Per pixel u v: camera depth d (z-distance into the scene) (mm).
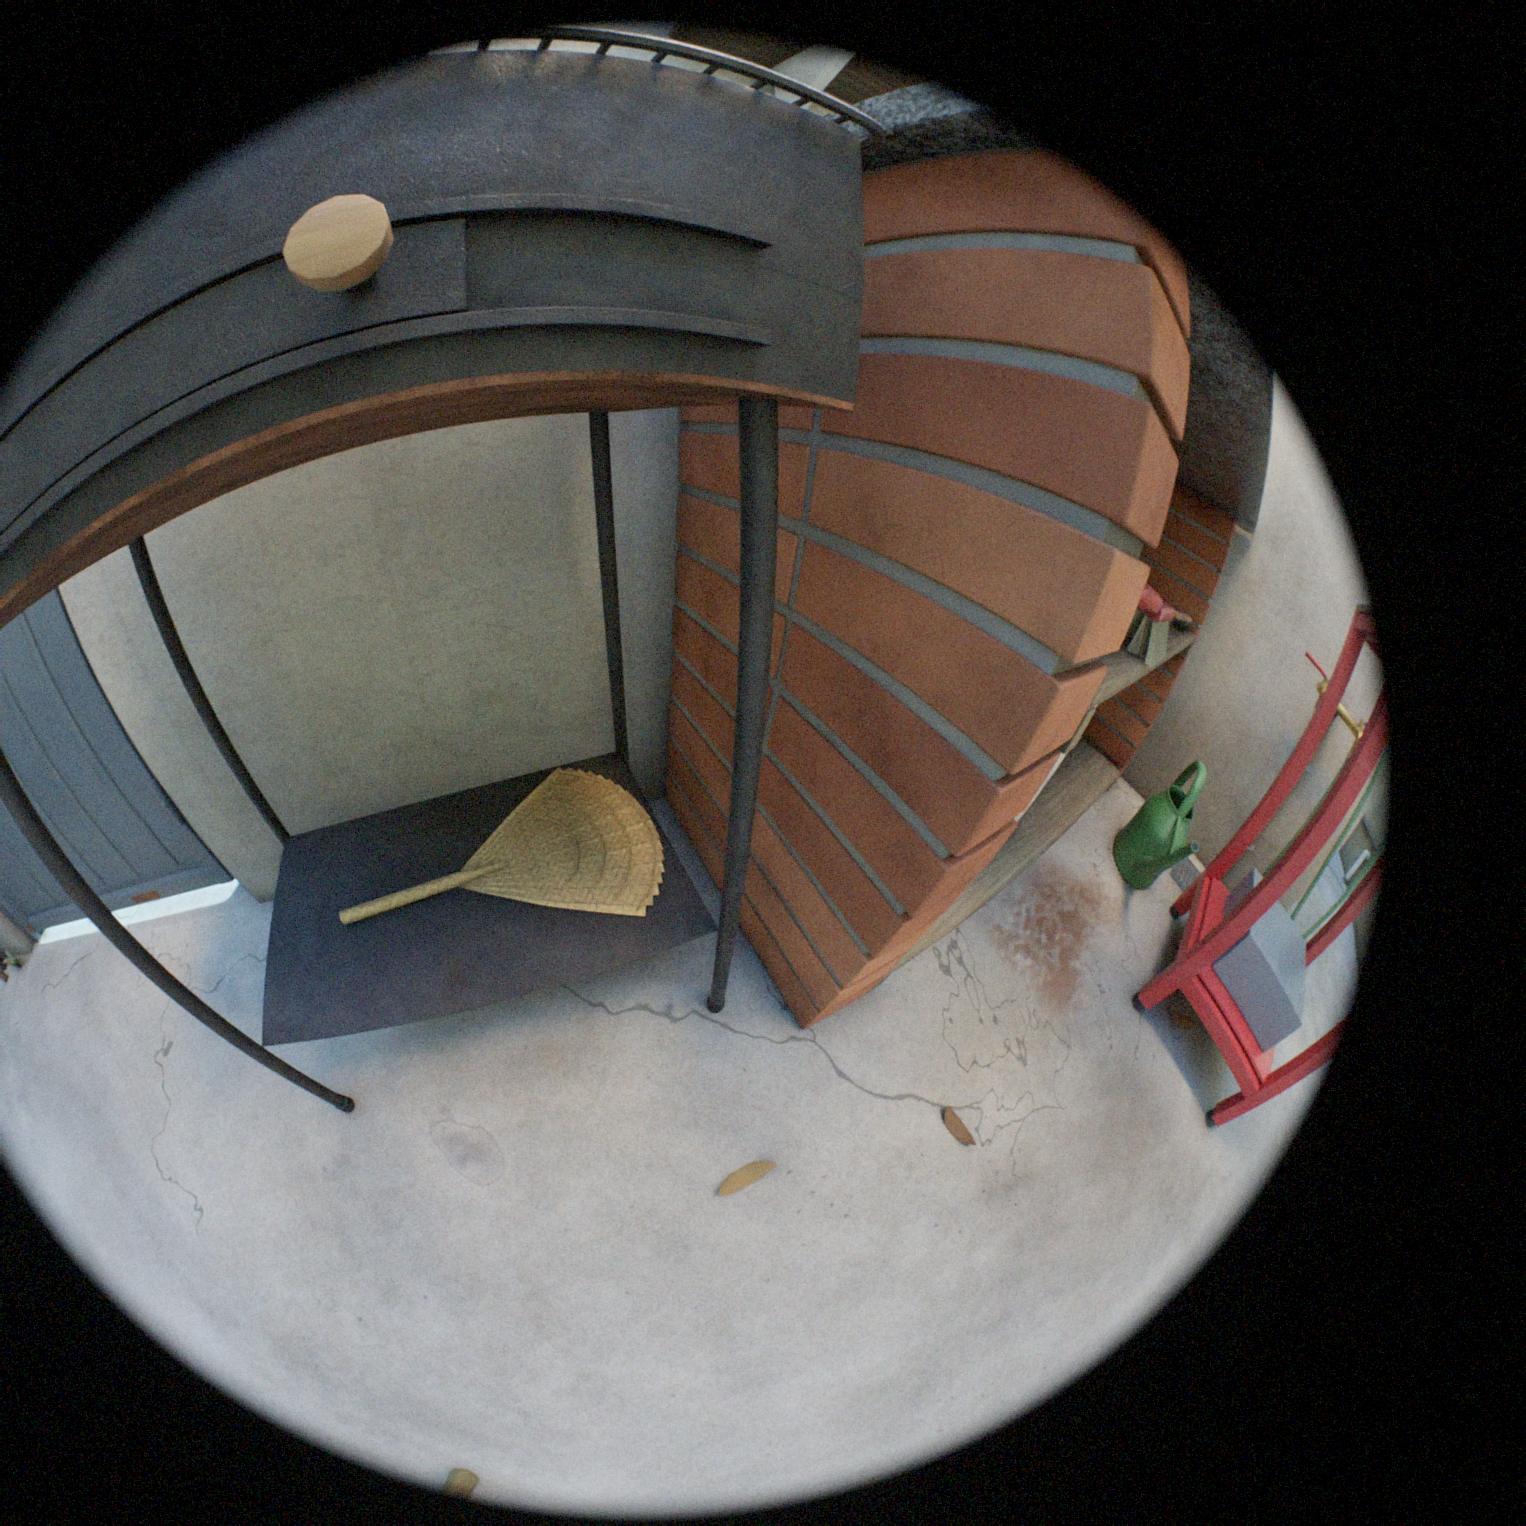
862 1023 507
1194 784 461
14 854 299
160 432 57
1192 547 419
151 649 320
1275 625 283
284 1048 442
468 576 459
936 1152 357
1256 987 190
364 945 387
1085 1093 346
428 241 57
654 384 123
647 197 65
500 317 82
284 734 473
